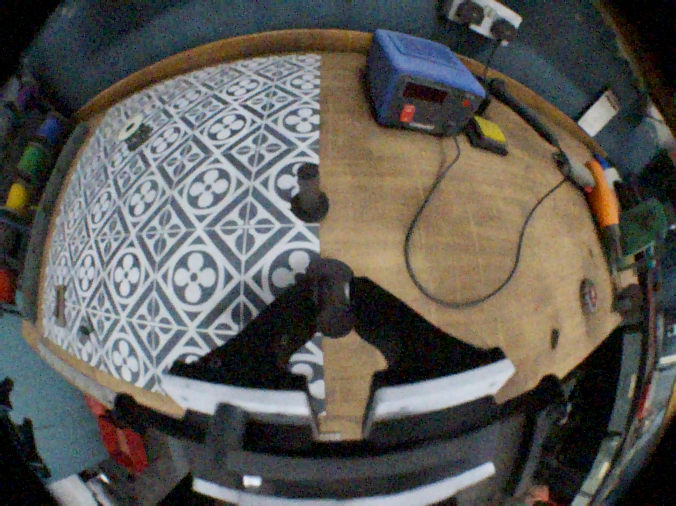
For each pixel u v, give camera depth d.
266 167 0.223
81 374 0.126
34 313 0.114
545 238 0.235
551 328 0.198
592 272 0.234
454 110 0.205
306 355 0.176
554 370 0.181
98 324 0.154
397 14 0.234
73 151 0.207
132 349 0.156
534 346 0.190
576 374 0.738
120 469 0.466
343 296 0.105
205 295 0.182
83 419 0.367
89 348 0.142
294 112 0.250
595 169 0.238
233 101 0.254
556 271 0.222
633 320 0.274
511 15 0.136
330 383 0.172
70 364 0.125
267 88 0.265
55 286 0.146
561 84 0.249
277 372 0.054
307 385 0.051
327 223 0.211
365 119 0.256
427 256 0.210
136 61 0.211
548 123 0.357
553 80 0.253
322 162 0.230
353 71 0.293
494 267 0.214
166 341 0.165
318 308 0.098
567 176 0.144
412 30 0.266
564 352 0.189
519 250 0.221
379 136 0.249
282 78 0.274
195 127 0.237
